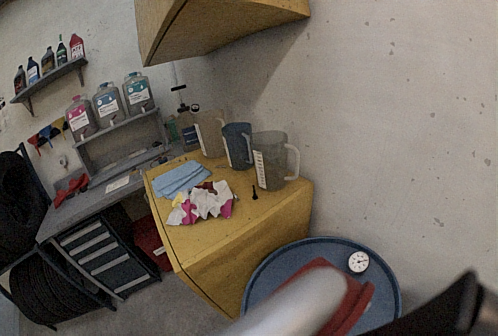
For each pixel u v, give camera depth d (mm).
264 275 397
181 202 497
